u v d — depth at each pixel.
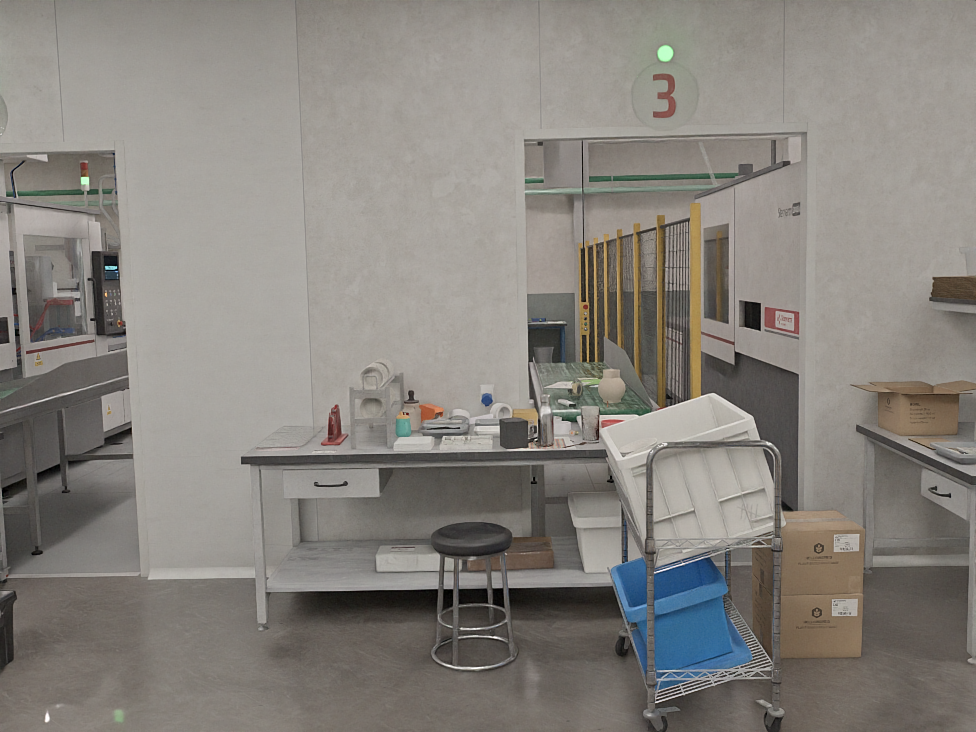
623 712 3.419
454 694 3.596
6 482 6.934
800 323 4.979
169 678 3.799
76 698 3.638
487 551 3.765
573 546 4.808
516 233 4.875
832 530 3.793
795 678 3.664
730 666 3.302
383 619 4.388
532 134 4.824
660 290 6.507
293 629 4.291
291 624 4.353
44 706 3.576
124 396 9.334
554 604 4.531
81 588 4.928
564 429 4.529
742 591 4.649
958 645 3.940
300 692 3.644
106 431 8.954
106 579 5.065
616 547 4.351
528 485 5.004
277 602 4.648
